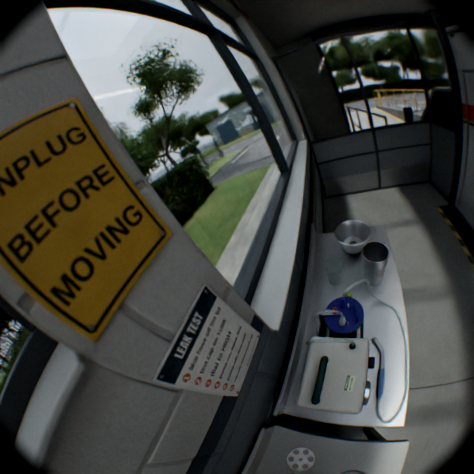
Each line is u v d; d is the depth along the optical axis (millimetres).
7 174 56
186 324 208
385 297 504
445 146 944
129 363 137
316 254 860
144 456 91
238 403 271
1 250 54
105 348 121
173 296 206
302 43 2593
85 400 81
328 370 322
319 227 1460
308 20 1584
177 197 5018
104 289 133
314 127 4312
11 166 58
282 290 517
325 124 4109
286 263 594
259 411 336
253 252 668
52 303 88
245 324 321
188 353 200
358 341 336
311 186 1276
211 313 249
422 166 1495
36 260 82
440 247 1004
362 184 2174
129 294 158
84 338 107
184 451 138
